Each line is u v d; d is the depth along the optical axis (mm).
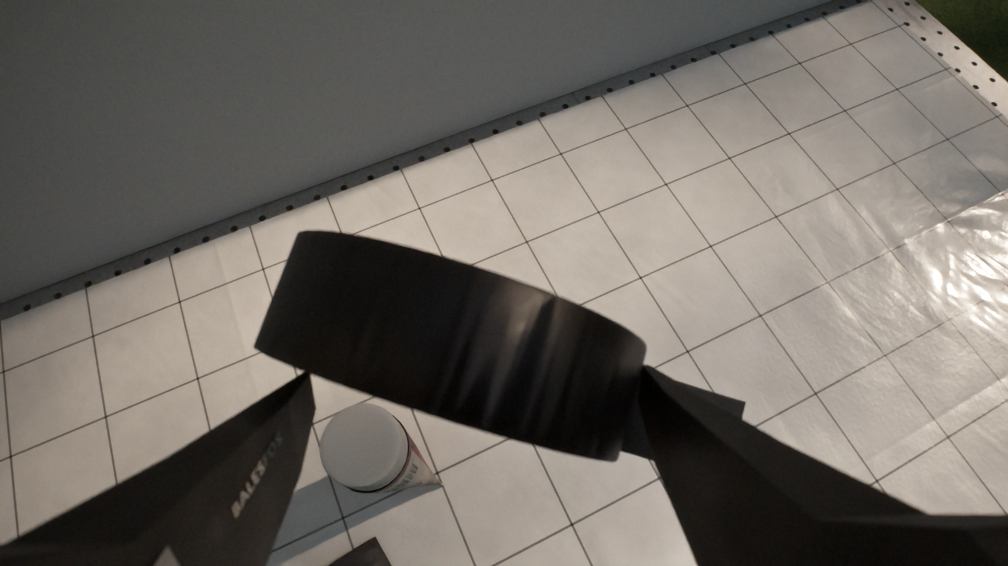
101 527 69
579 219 474
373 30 380
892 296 444
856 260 458
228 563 88
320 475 383
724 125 520
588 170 496
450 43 420
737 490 87
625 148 507
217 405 404
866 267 455
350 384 86
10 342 424
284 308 100
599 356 96
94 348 422
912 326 432
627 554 362
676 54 559
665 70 552
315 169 472
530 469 385
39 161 350
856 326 432
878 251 462
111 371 415
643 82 543
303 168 464
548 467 386
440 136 507
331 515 372
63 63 306
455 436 395
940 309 439
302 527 369
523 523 370
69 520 71
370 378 86
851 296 443
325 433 268
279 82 382
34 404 403
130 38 312
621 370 102
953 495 377
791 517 75
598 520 371
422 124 483
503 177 493
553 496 378
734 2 528
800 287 447
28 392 407
